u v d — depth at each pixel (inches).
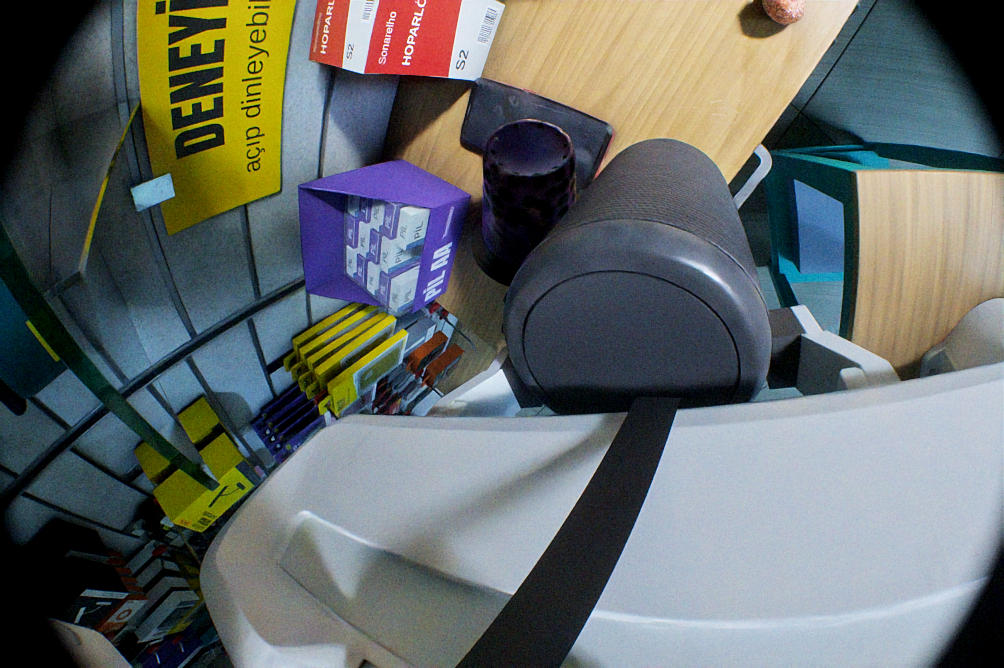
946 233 5.19
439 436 3.05
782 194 26.34
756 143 7.65
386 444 3.27
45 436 5.42
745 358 2.44
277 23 6.31
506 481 2.30
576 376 3.57
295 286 16.93
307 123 10.58
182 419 12.88
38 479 5.09
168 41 3.99
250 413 19.51
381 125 13.92
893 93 15.28
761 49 5.91
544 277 2.89
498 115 11.27
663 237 2.29
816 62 5.15
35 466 4.89
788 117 25.05
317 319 20.48
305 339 19.38
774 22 5.16
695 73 7.47
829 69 18.94
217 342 13.62
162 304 9.52
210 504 12.58
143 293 8.42
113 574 8.02
